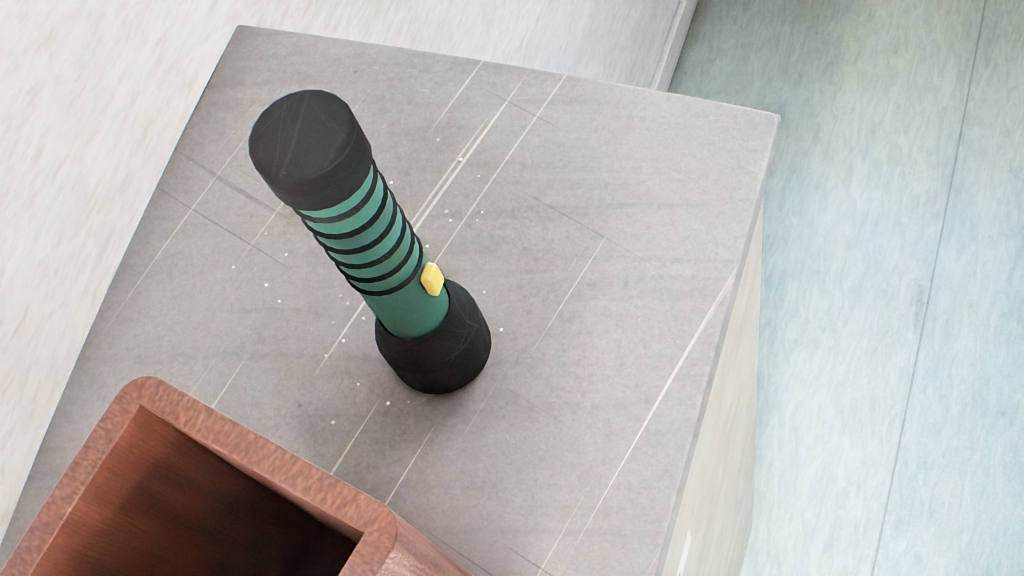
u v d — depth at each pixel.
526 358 0.477
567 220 0.497
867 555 1.378
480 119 0.513
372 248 0.360
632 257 0.491
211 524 0.365
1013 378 1.450
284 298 0.485
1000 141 1.559
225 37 0.527
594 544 0.453
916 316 1.475
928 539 1.385
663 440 0.466
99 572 0.316
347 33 0.651
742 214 0.498
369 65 0.523
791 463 1.412
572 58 1.122
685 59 1.597
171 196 0.502
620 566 0.450
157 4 0.466
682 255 0.492
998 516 1.394
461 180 0.503
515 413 0.469
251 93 0.519
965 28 1.620
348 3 0.641
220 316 0.483
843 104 1.575
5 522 0.452
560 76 0.521
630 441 0.466
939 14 1.627
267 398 0.471
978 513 1.395
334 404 0.470
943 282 1.490
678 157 0.507
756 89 1.581
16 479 0.454
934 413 1.434
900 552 1.379
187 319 0.482
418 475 0.461
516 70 0.522
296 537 0.428
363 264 0.367
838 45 1.607
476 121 0.513
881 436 1.424
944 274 1.494
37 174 0.420
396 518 0.292
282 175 0.307
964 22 1.623
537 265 0.490
